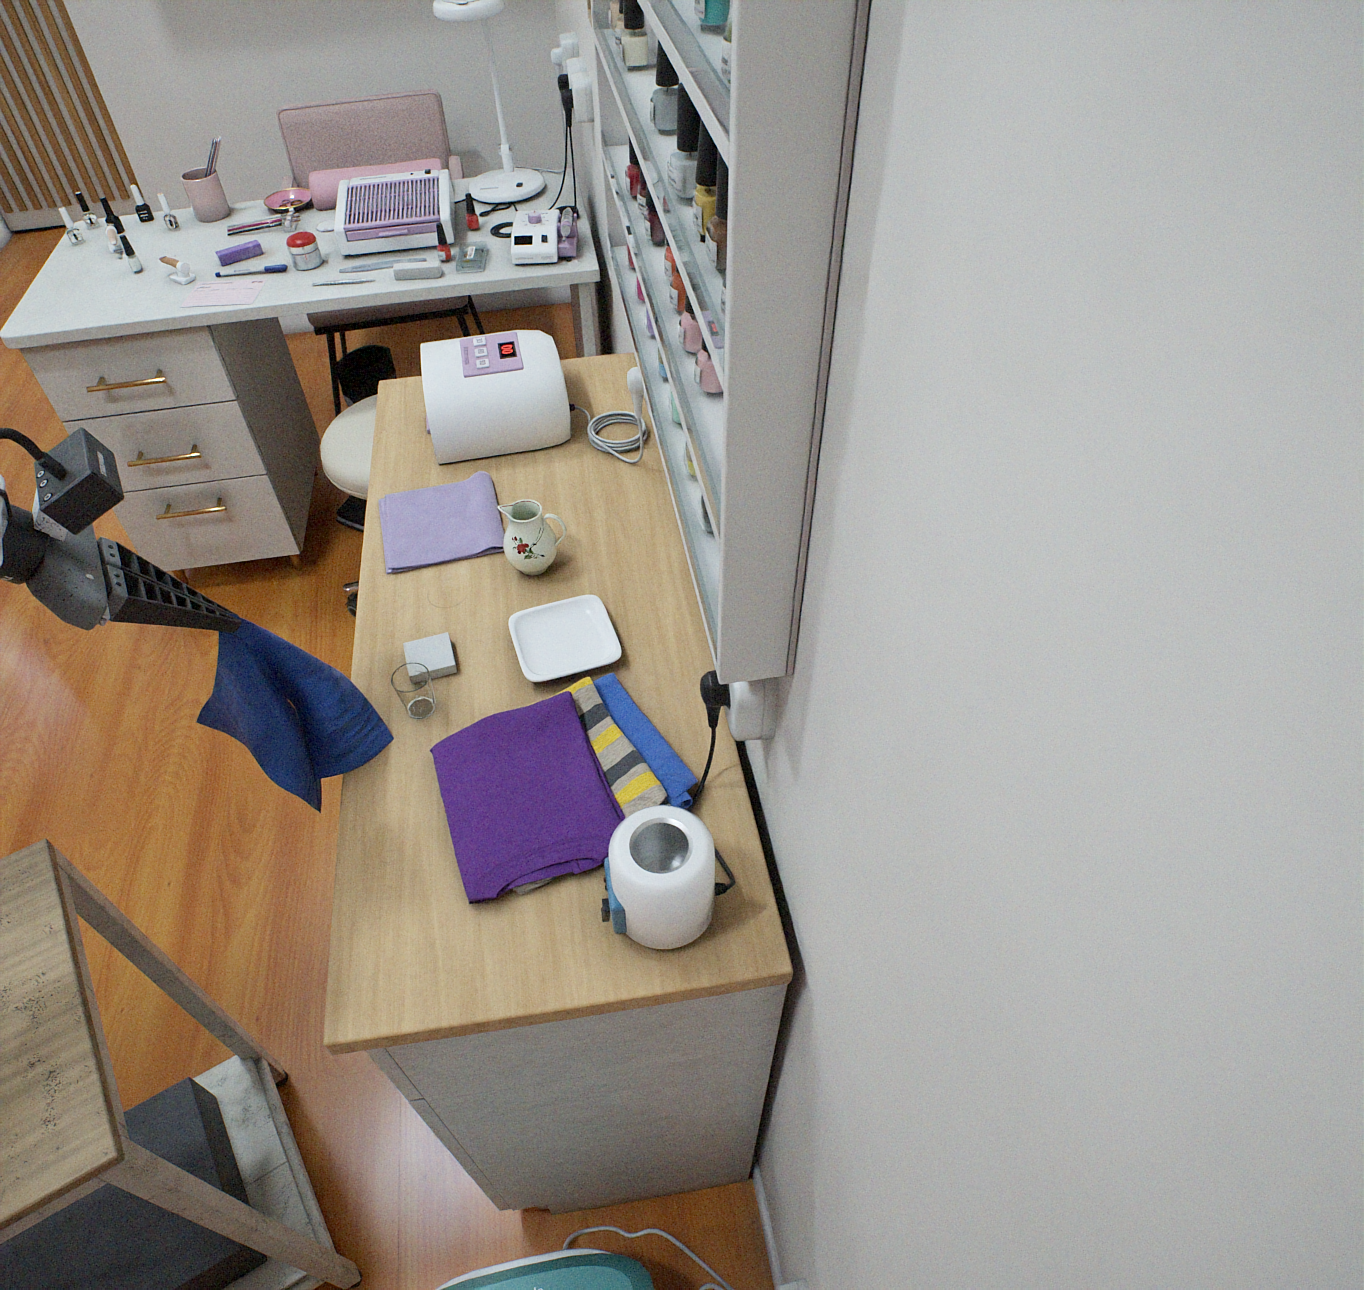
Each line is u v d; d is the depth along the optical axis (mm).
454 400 1229
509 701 994
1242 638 217
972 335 336
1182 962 257
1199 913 247
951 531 380
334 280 1862
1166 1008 268
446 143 2628
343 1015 772
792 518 591
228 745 2030
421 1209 1420
